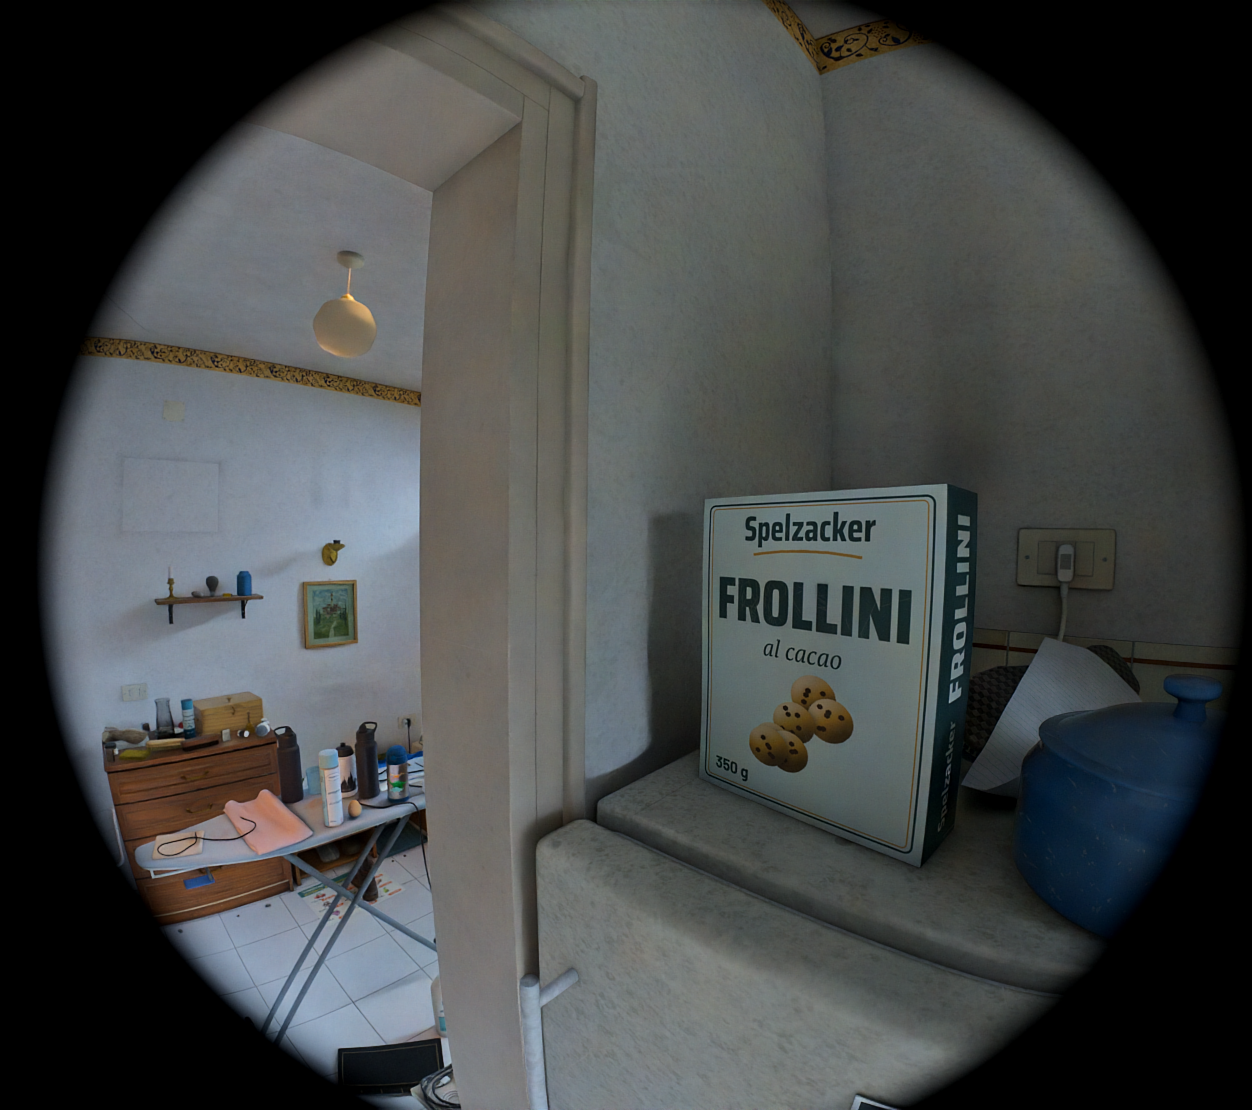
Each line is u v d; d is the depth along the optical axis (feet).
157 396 7.213
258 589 8.587
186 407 7.565
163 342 7.133
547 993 1.008
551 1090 1.168
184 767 6.615
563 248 1.257
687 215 1.714
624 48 1.434
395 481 10.450
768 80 2.176
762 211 2.127
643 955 0.949
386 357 8.608
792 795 1.231
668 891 0.974
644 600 1.617
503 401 1.178
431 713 1.426
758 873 1.027
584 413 1.292
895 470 2.579
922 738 1.009
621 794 1.351
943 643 0.991
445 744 1.383
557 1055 1.139
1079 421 2.059
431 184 1.359
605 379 1.447
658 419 1.635
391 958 6.610
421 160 1.253
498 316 1.187
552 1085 1.163
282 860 7.638
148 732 7.136
